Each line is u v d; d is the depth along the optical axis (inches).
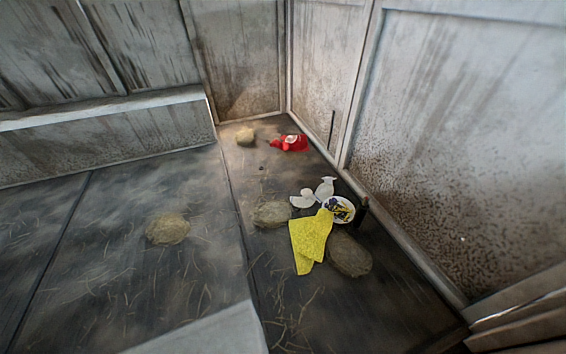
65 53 51.67
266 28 63.57
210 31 59.15
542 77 18.61
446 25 24.60
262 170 56.56
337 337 29.53
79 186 53.62
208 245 40.52
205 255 39.02
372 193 46.08
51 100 56.48
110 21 50.89
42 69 52.04
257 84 73.59
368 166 45.01
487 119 23.17
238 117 79.06
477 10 20.75
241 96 74.31
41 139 50.38
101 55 52.92
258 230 42.73
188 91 61.98
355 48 39.73
